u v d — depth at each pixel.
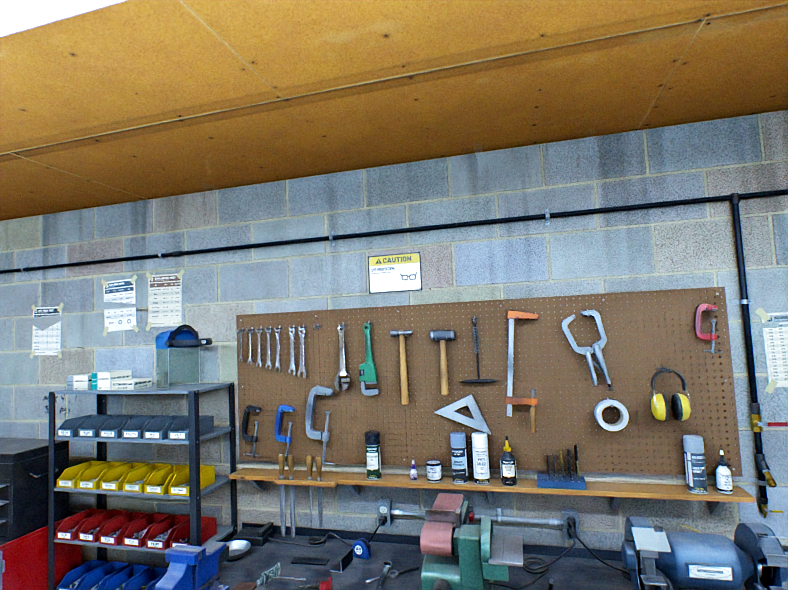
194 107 1.549
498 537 1.559
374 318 2.130
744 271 1.745
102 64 1.283
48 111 1.527
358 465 2.136
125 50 1.226
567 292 1.938
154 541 2.053
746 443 1.738
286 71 1.360
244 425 2.228
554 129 1.854
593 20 1.189
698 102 1.671
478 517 1.951
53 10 0.966
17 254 2.778
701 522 1.762
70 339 2.630
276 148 1.921
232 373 2.338
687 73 1.468
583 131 1.885
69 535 2.178
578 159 1.957
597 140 1.941
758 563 1.374
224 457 2.324
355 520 2.124
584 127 1.847
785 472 1.700
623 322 1.852
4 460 2.150
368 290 2.176
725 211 1.801
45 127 1.639
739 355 1.761
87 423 2.258
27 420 2.687
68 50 1.214
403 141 1.907
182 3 1.064
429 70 1.394
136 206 2.560
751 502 1.627
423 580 1.508
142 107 1.531
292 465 2.072
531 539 1.920
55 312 2.671
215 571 1.763
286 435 2.213
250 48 1.243
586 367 1.878
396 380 2.085
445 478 1.990
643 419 1.813
